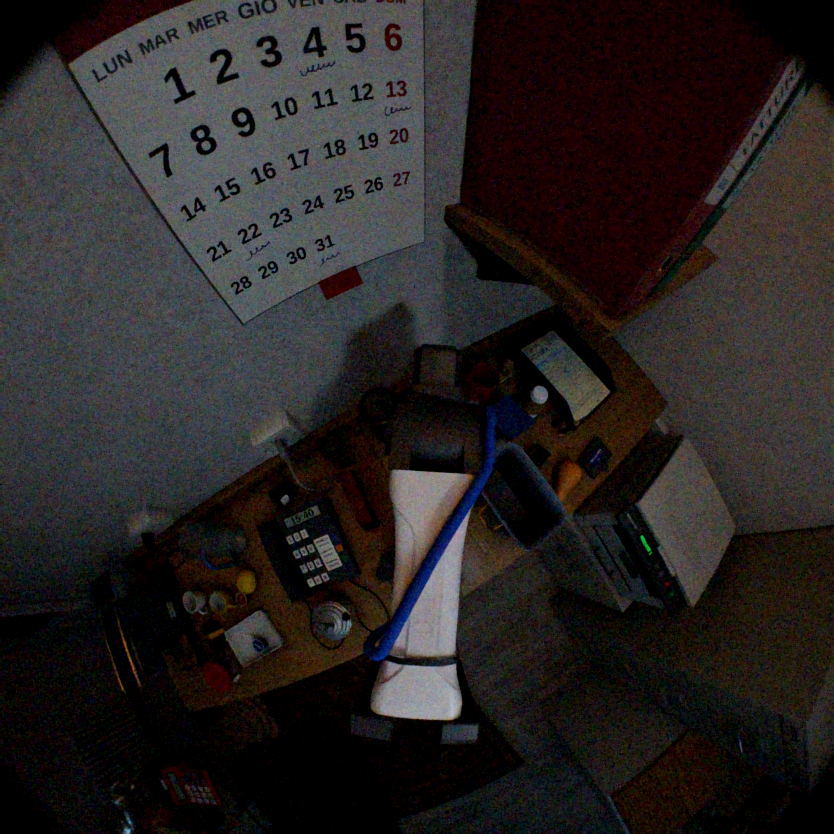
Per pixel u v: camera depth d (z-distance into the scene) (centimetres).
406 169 21.8
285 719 97.0
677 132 5.6
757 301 28.1
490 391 61.7
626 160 10.0
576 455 63.5
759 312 28.8
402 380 66.9
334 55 8.2
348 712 101.6
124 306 16.1
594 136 10.5
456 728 10.6
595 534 75.3
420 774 83.3
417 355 26.3
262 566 55.3
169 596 46.4
